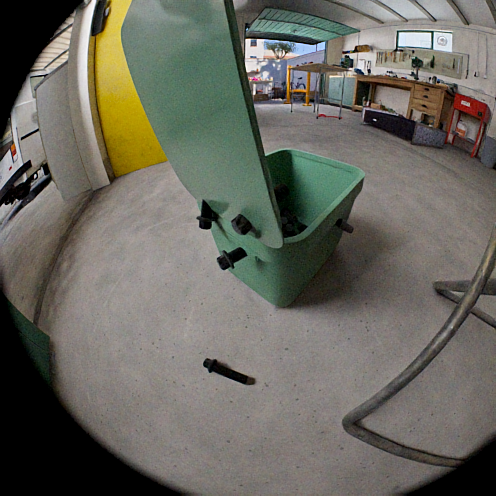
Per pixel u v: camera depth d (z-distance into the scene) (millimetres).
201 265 364
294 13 1989
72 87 255
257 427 134
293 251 186
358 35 3026
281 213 435
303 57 5380
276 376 206
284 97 7357
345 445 105
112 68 393
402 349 229
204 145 114
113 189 632
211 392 169
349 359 228
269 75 6702
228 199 155
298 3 2019
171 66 70
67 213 456
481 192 797
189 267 356
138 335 211
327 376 207
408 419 120
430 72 2098
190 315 271
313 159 383
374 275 363
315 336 263
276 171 414
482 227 504
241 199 137
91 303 217
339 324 280
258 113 2374
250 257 240
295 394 183
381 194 639
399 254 409
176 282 321
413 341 237
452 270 357
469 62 1313
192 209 522
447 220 531
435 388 151
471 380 131
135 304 258
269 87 6074
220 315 281
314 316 293
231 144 94
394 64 2691
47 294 149
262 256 202
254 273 262
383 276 360
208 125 94
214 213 227
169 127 132
